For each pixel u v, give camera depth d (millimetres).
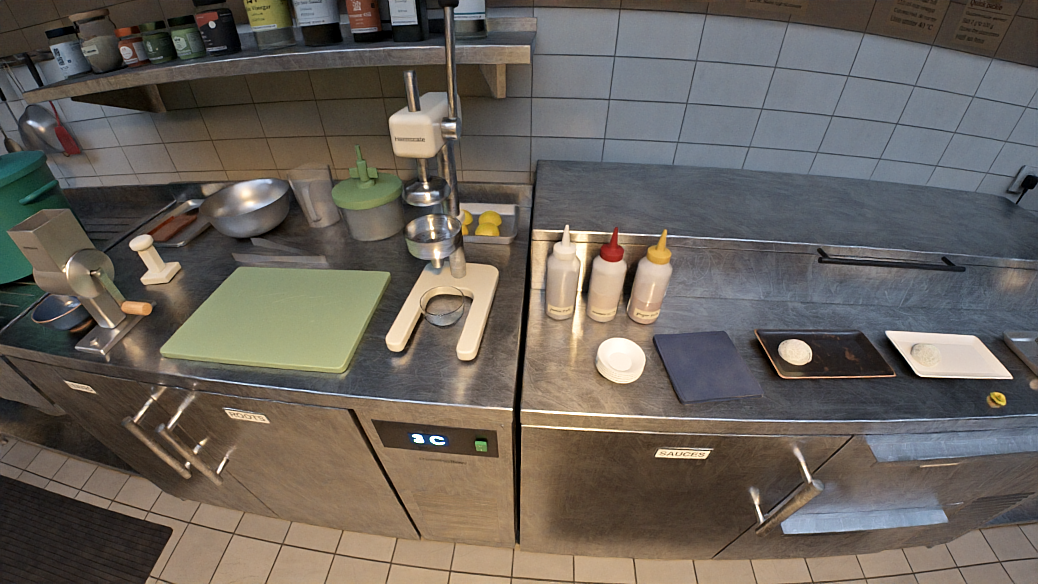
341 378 634
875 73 817
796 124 919
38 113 976
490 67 803
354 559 1152
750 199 830
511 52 622
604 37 845
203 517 1219
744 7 775
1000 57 738
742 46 825
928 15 718
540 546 1025
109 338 676
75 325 688
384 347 690
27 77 949
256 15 658
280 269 856
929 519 773
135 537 1132
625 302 785
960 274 696
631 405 593
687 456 640
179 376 629
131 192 1185
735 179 917
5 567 982
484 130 1007
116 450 952
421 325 735
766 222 747
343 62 648
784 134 938
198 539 1159
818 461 636
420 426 653
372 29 684
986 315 734
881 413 561
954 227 751
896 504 759
